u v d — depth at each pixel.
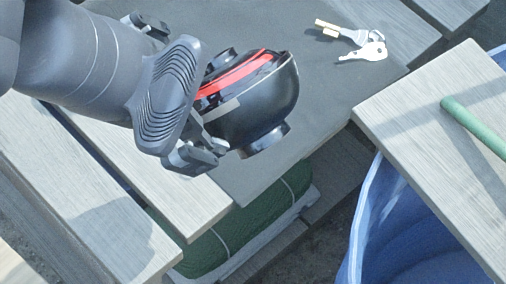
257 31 1.166
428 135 0.879
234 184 1.060
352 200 1.855
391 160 0.877
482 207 0.843
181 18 1.175
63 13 0.596
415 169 0.862
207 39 1.159
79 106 0.658
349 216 1.838
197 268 1.467
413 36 1.166
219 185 1.060
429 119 0.888
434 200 0.846
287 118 1.103
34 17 0.597
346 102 1.114
